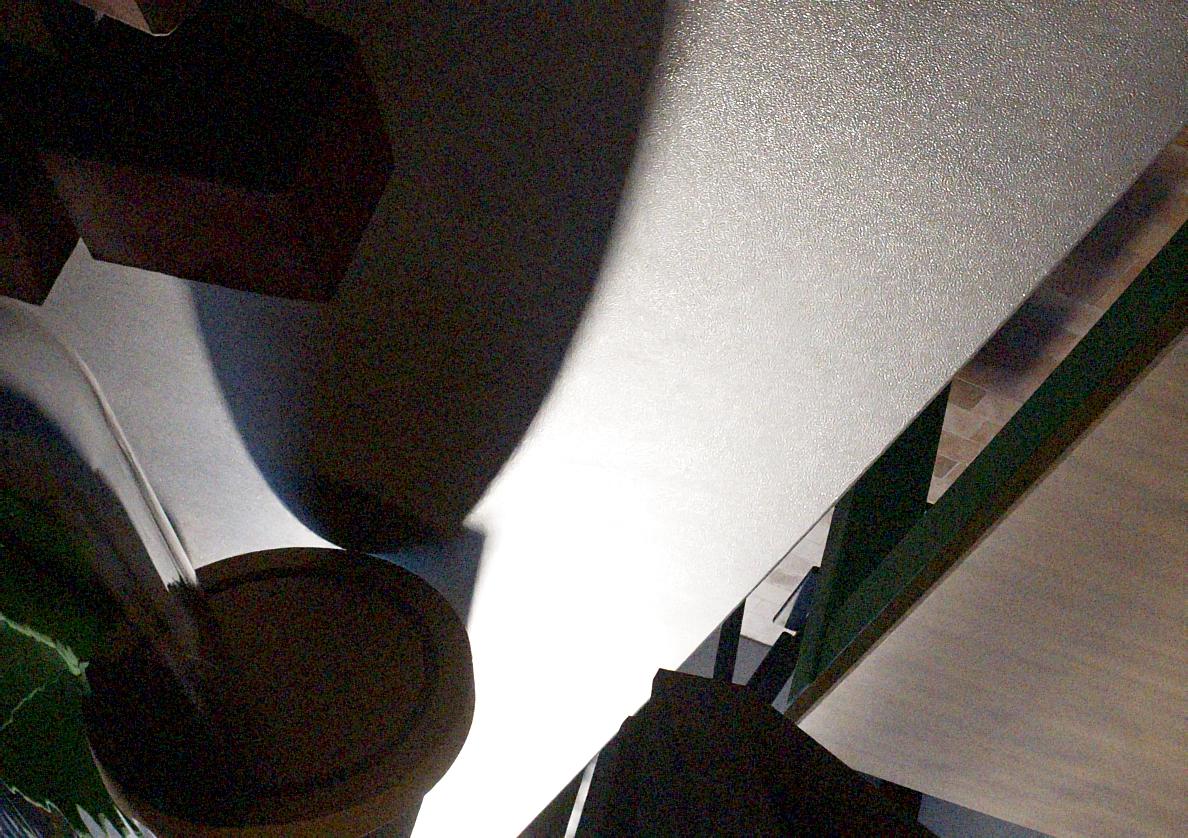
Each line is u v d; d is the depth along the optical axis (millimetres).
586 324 581
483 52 487
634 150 505
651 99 485
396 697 698
